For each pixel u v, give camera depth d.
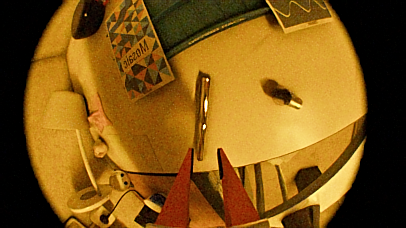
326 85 0.093
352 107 0.074
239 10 0.100
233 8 0.101
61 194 0.157
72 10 0.136
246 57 0.124
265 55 0.115
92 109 0.266
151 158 0.251
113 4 0.141
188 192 0.075
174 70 0.159
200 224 0.357
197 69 0.149
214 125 0.171
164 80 0.151
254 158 0.169
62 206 0.134
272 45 0.108
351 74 0.062
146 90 0.166
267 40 0.107
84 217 0.188
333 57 0.073
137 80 0.165
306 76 0.103
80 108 0.241
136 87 0.171
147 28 0.130
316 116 0.112
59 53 0.238
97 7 0.121
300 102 0.105
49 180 0.137
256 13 0.090
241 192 0.072
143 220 0.282
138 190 0.386
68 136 0.271
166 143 0.215
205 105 0.150
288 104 0.111
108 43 0.179
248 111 0.147
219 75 0.143
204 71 0.147
